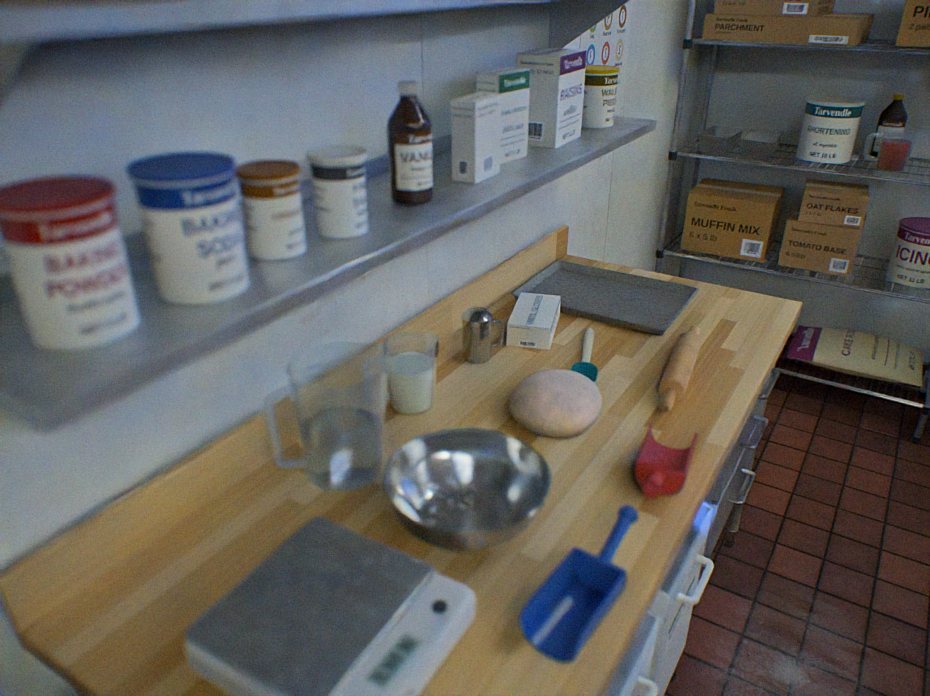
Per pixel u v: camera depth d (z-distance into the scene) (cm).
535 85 172.1
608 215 282.0
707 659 207.7
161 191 87.2
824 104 281.8
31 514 106.7
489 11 176.6
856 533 254.0
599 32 232.8
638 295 212.4
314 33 130.4
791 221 302.4
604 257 290.0
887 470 286.0
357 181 114.8
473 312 172.1
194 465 124.8
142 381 81.3
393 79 152.2
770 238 317.2
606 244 288.2
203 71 112.9
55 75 94.3
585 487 134.1
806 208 298.4
